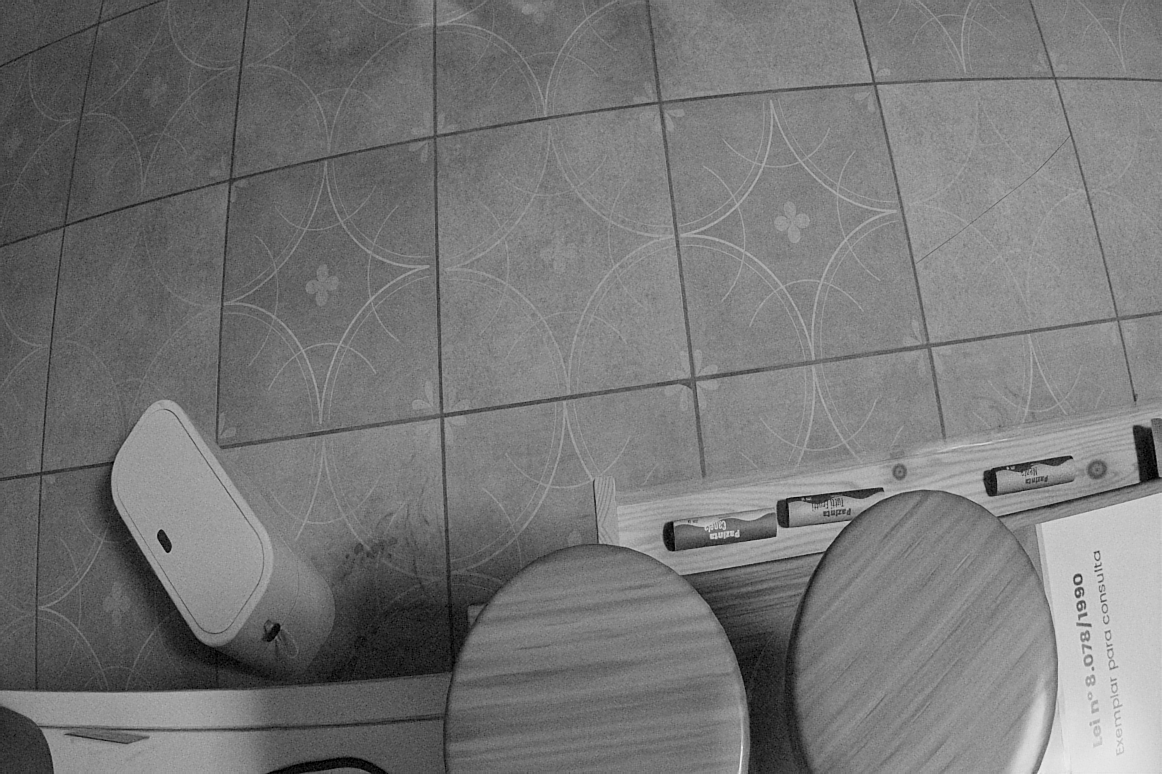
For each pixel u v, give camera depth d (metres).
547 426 1.676
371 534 1.633
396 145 1.847
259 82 1.909
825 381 1.682
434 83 1.884
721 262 1.751
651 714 0.329
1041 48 1.878
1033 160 1.798
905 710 0.325
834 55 1.873
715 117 1.837
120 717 0.648
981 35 1.887
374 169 1.831
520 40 1.903
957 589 0.337
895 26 1.893
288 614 1.380
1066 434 0.811
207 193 1.837
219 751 0.642
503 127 1.846
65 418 1.712
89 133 1.905
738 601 0.514
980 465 0.806
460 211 1.798
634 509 0.808
